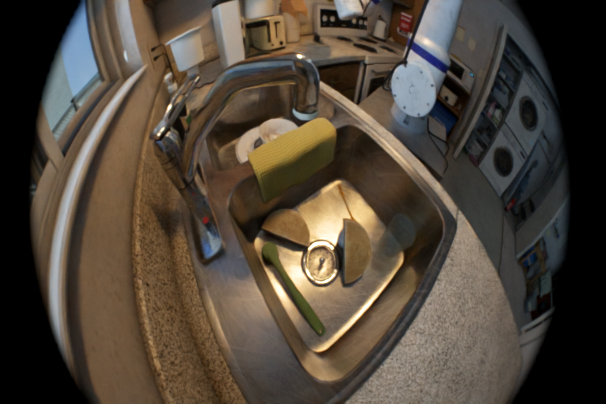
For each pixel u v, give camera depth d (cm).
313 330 34.2
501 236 108.5
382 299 33.3
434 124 67.5
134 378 5.2
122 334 7.0
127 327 8.3
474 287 19.6
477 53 92.2
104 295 6.9
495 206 133.8
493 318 14.1
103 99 17.0
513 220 116.8
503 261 91.0
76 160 7.6
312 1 96.2
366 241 37.0
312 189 51.9
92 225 8.0
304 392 15.4
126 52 20.2
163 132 17.9
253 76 13.0
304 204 51.4
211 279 23.1
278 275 41.1
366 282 39.7
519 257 82.5
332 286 39.7
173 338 13.9
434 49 27.2
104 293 7.0
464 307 18.2
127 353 6.3
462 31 96.0
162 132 17.7
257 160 34.3
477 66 102.9
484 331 13.7
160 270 18.7
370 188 48.3
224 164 60.4
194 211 28.1
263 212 43.5
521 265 74.6
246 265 24.6
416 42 30.5
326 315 36.0
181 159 20.9
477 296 18.4
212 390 14.0
